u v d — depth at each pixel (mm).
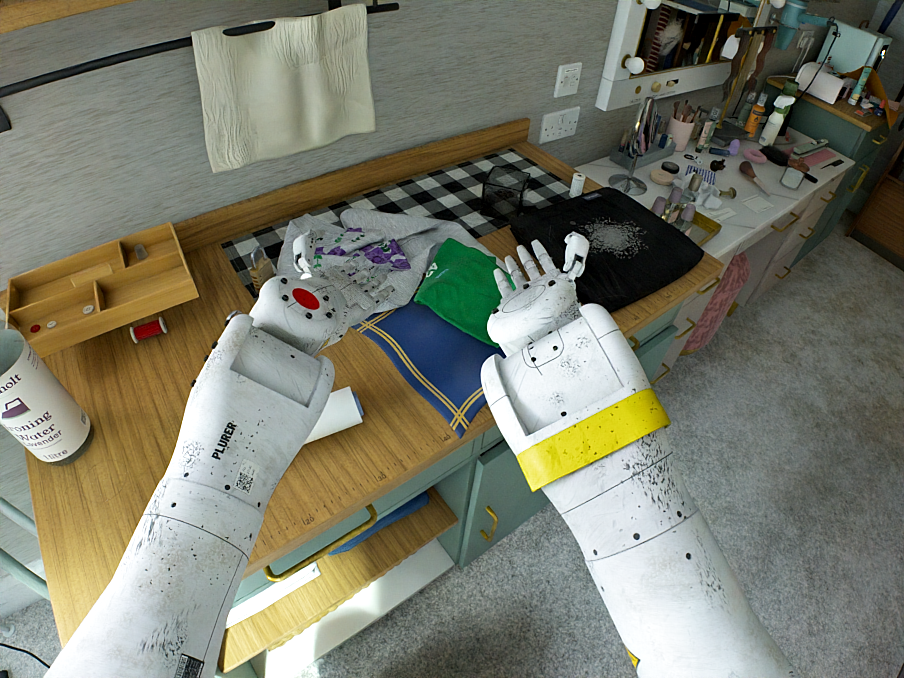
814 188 1524
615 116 1484
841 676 1149
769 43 1534
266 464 346
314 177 965
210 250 886
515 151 1210
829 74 1773
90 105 655
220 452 327
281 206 946
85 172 708
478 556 1300
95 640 237
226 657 835
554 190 1091
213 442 328
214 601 282
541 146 1364
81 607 460
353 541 978
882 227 2544
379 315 792
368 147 1025
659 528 264
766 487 1578
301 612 907
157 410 644
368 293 629
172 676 239
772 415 1792
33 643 1100
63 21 563
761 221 1336
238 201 918
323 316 447
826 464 1644
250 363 371
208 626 273
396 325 779
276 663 1075
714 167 1515
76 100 637
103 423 622
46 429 521
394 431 648
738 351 2018
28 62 565
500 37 1043
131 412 638
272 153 731
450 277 815
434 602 1300
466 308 793
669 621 246
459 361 736
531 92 1208
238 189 903
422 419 663
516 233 946
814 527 1475
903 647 1189
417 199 1032
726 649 233
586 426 288
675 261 886
